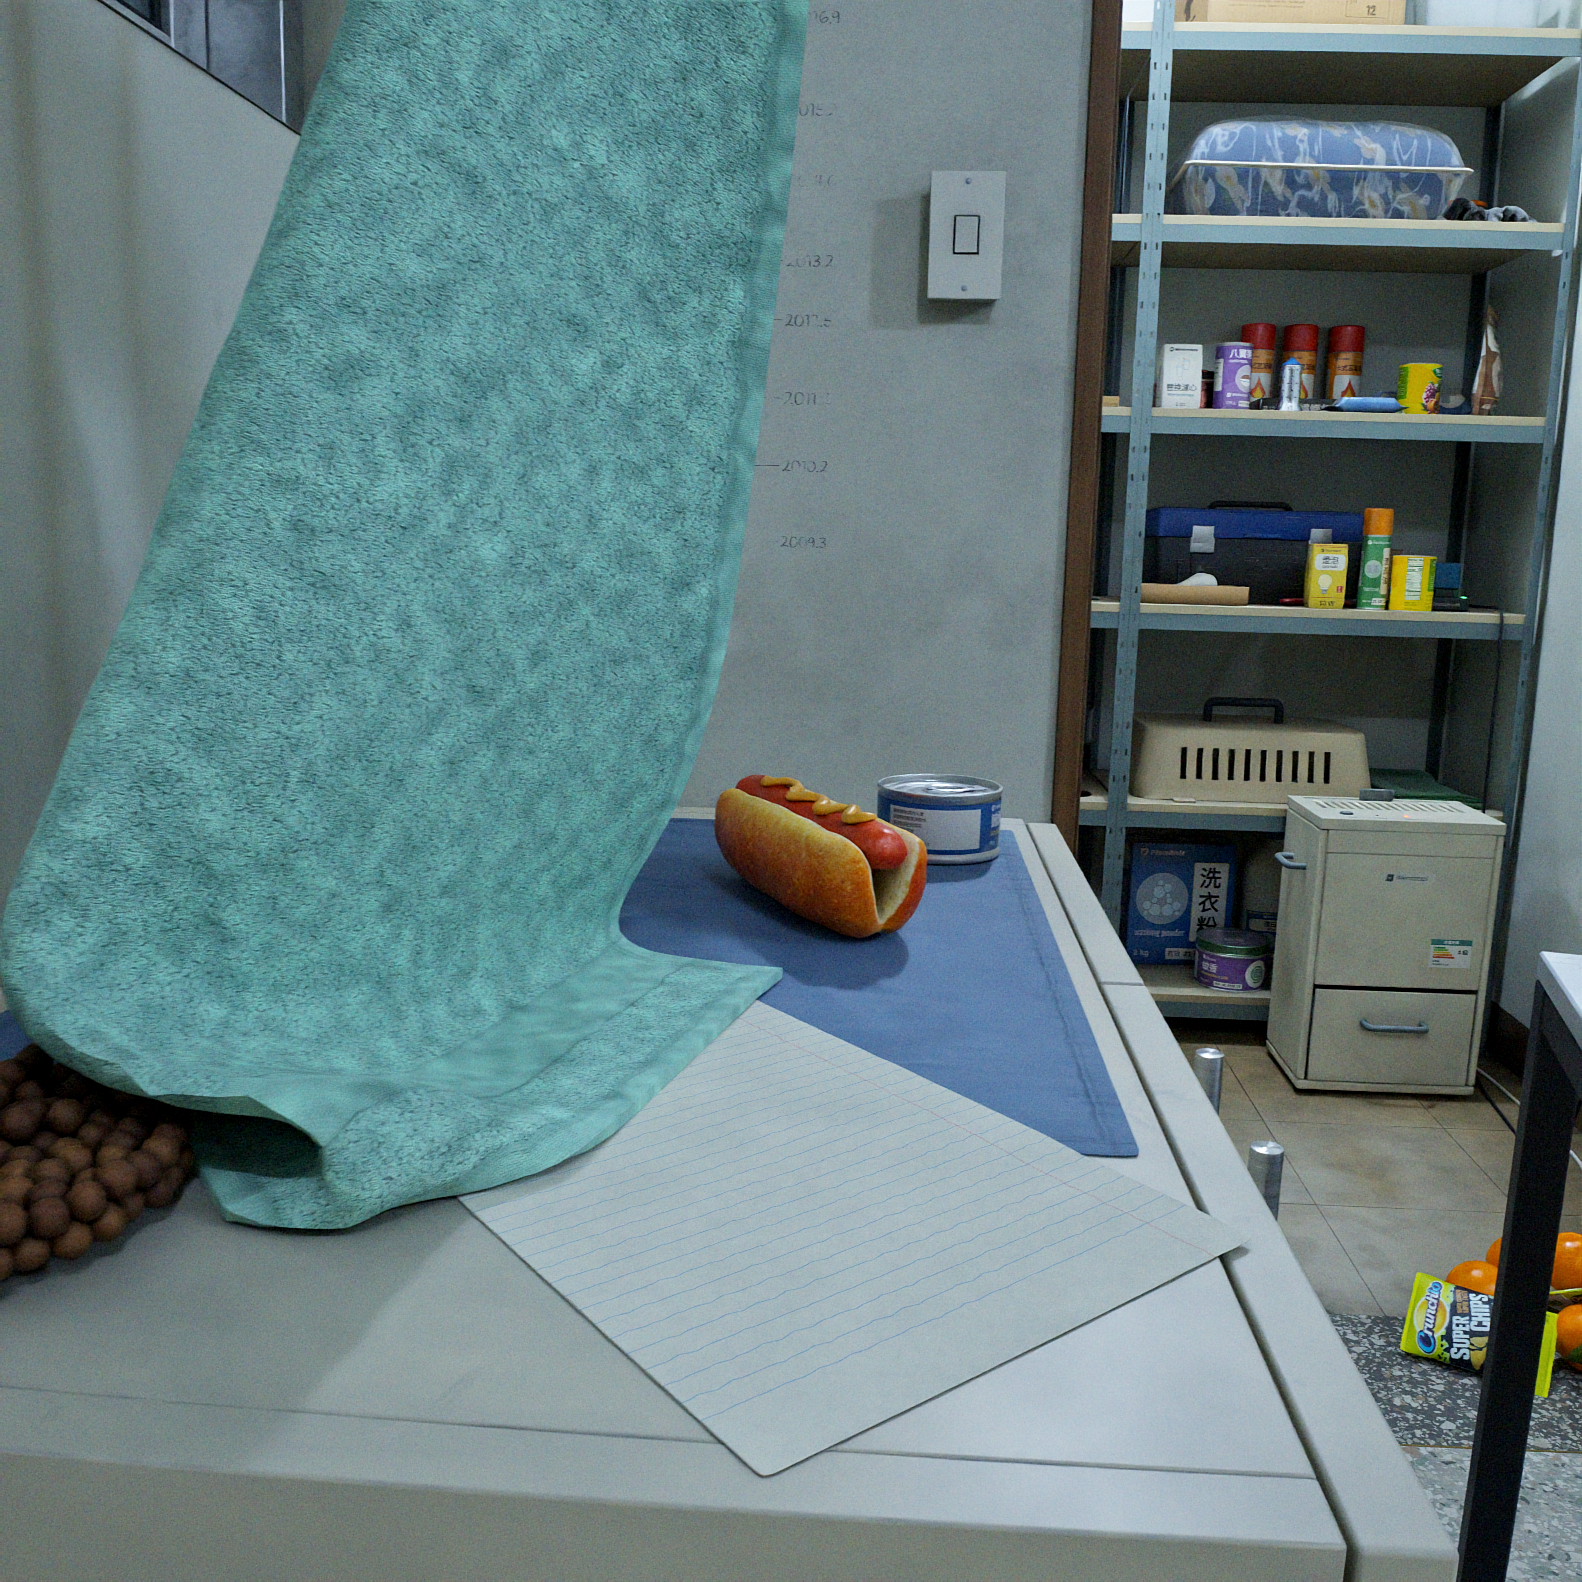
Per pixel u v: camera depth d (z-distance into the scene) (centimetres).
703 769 153.2
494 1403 26.3
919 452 145.5
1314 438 281.8
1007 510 145.9
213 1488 24.2
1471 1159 216.5
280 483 35.7
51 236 51.0
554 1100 39.1
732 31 40.4
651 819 49.8
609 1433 25.5
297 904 38.3
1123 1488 24.2
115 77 54.6
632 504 43.4
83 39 52.3
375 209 36.4
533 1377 27.1
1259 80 257.2
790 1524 23.5
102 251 54.4
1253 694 291.9
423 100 36.7
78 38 52.0
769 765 152.6
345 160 36.3
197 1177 35.1
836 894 55.1
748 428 44.8
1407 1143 222.1
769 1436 25.4
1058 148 139.2
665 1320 29.2
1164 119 236.2
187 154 60.6
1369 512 249.5
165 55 58.3
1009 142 139.4
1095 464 147.5
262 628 35.4
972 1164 36.8
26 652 50.7
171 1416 25.5
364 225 36.3
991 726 150.0
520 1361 27.7
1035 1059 44.4
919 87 139.1
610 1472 24.4
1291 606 258.5
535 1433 25.4
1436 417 241.9
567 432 41.2
